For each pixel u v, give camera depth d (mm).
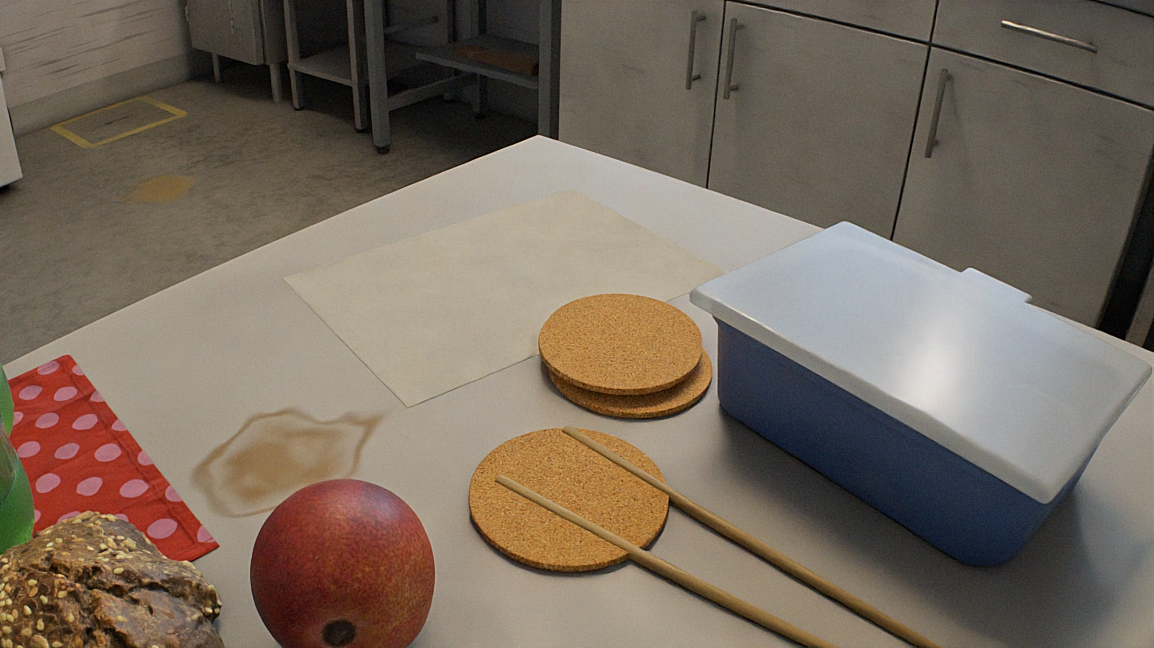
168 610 293
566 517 373
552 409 444
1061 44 1327
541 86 2168
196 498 377
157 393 441
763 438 429
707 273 569
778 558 356
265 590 273
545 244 596
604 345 472
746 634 328
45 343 1766
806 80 1669
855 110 1630
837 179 1718
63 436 405
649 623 332
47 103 2975
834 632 328
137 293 1958
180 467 394
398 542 286
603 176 700
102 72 3118
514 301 531
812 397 386
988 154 1495
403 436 422
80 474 383
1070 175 1410
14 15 2725
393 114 3038
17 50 2790
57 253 2125
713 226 629
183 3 3285
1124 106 1299
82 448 398
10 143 2383
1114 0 1228
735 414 434
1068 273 1483
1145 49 1237
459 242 595
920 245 1659
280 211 2346
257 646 312
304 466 399
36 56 2863
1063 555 361
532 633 326
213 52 3185
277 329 498
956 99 1492
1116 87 1295
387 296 532
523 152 740
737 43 1731
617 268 570
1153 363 495
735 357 416
